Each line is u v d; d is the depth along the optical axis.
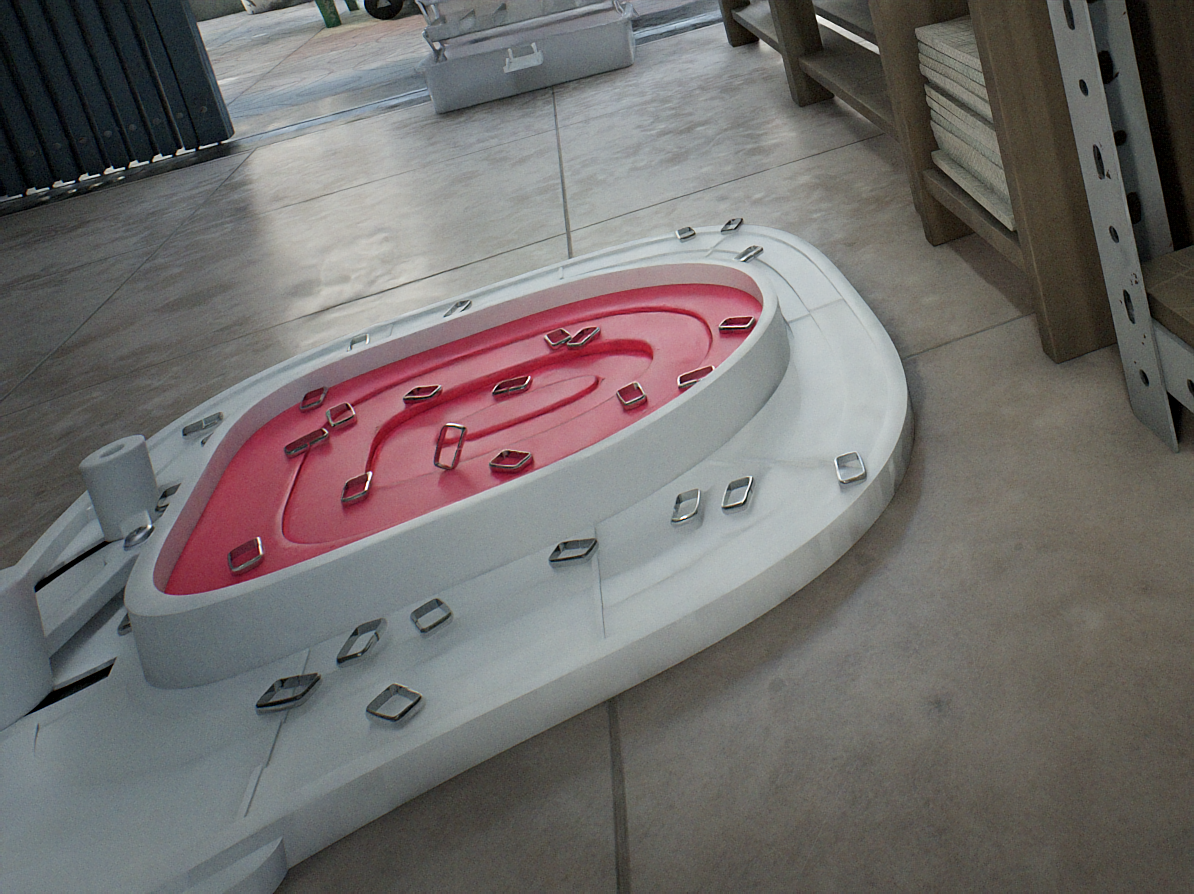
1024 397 0.643
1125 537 0.519
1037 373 0.664
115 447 0.732
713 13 2.147
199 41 1.917
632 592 0.539
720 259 0.821
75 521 0.745
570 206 1.176
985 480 0.579
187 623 0.565
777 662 0.494
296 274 1.167
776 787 0.436
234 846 0.463
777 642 0.505
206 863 0.462
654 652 0.503
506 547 0.591
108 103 1.901
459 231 1.180
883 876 0.396
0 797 0.543
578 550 0.589
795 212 1.007
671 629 0.505
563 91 1.757
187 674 0.570
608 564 0.567
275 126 2.015
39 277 1.391
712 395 0.647
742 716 0.471
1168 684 0.440
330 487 0.675
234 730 0.531
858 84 1.151
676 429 0.629
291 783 0.484
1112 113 0.581
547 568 0.581
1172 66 0.666
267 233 1.344
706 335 0.748
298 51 3.037
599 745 0.476
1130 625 0.470
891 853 0.402
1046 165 0.651
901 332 0.747
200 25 4.607
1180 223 0.680
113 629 0.636
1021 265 0.692
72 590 0.685
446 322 0.830
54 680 0.612
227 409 0.846
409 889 0.443
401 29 3.019
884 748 0.441
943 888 0.388
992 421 0.627
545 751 0.480
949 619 0.494
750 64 1.646
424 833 0.462
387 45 2.762
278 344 0.990
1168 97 0.668
